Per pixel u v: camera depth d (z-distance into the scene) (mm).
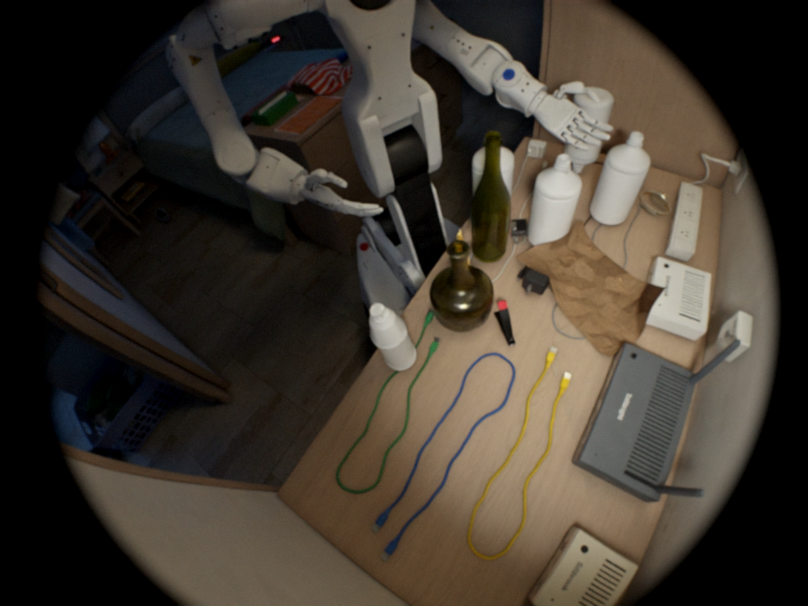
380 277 1277
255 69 2410
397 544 512
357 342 1581
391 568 494
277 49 2873
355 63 626
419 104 714
